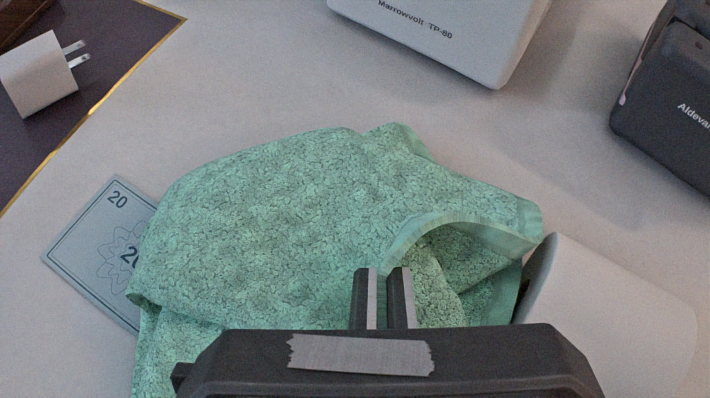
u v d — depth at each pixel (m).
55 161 0.289
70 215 0.272
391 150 0.271
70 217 0.272
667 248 0.308
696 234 0.317
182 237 0.226
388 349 0.130
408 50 0.368
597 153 0.341
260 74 0.340
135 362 0.216
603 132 0.352
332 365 0.125
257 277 0.220
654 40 0.329
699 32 0.295
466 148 0.328
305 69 0.347
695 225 0.320
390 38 0.372
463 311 0.218
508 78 0.341
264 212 0.238
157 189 0.288
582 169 0.332
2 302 0.240
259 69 0.343
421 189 0.262
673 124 0.304
